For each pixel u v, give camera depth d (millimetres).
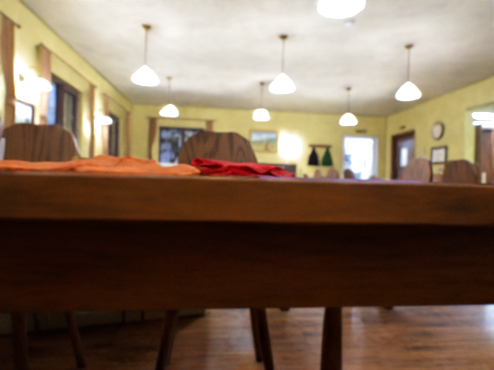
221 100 7781
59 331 1554
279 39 4385
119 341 1474
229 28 4108
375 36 4221
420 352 1448
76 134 5219
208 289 302
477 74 5532
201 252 301
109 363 1297
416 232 324
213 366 1295
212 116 8518
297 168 8773
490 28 3929
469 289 331
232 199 240
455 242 329
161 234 297
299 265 311
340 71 5564
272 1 3470
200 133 1327
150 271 296
